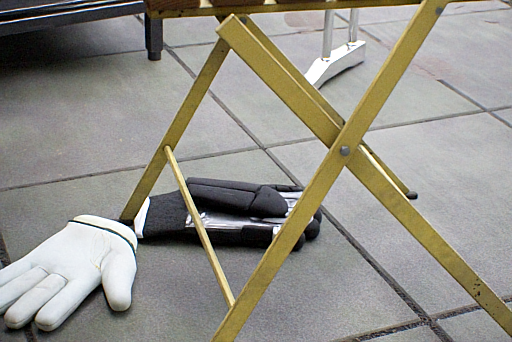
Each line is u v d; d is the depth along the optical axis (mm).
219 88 1762
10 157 1476
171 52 1932
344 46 1862
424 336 1097
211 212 1269
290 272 1207
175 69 1840
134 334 1081
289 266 1219
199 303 1140
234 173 1449
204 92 1234
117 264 1149
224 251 1247
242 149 1532
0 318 1099
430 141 1579
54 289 1117
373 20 2161
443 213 1359
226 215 1263
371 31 2088
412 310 1143
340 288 1178
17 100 1678
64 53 1901
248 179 1433
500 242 1291
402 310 1140
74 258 1158
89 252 1167
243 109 1676
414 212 934
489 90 1795
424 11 811
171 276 1190
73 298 1103
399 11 2229
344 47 1857
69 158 1479
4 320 1073
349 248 1263
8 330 1079
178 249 1248
